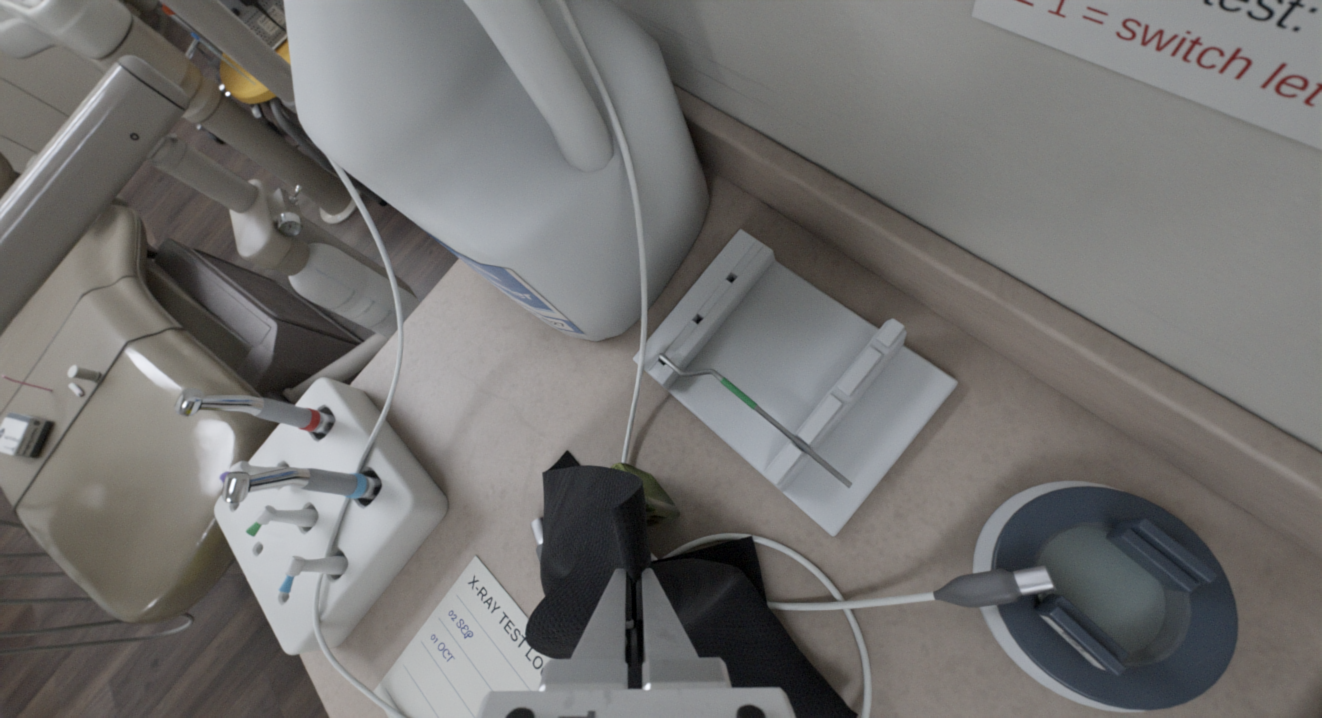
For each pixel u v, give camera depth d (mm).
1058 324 251
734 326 345
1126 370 237
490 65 250
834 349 321
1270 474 218
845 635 285
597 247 293
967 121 212
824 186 307
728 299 339
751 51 277
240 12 1305
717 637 291
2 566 1855
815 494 302
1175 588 226
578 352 385
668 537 328
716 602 287
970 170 231
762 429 321
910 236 284
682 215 345
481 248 274
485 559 362
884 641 279
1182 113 154
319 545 363
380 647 367
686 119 356
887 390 306
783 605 295
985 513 281
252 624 1461
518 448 378
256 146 1539
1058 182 203
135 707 1504
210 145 2203
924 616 277
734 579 284
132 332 1094
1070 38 159
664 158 302
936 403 296
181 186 2183
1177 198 175
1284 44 126
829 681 281
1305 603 235
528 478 369
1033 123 192
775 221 366
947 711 263
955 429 297
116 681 1552
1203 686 221
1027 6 160
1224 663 221
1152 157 170
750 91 307
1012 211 232
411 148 246
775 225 365
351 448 378
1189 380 230
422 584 371
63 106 2252
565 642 219
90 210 690
